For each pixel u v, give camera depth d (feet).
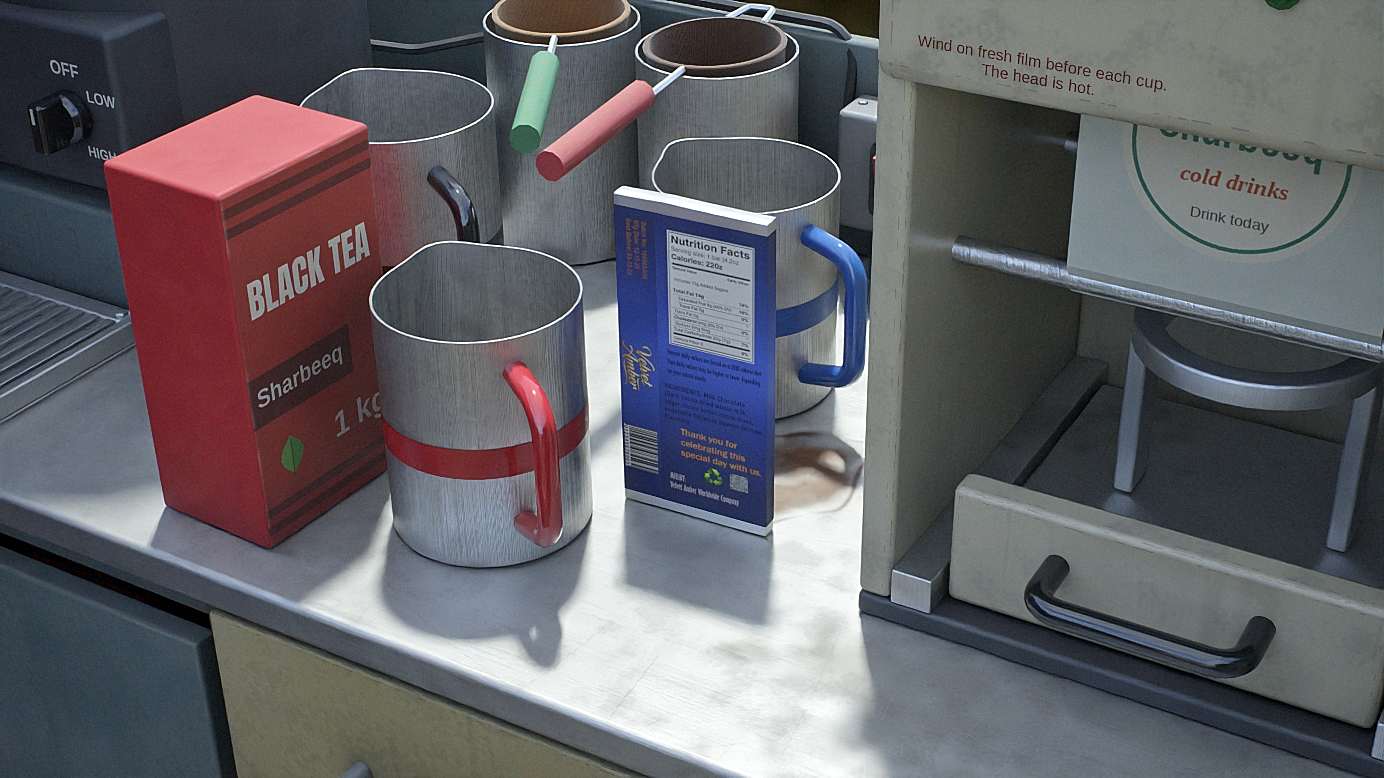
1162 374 2.801
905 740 2.691
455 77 3.517
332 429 3.151
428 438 2.947
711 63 3.845
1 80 3.632
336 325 3.089
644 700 2.773
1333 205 2.437
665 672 2.828
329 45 3.783
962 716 2.734
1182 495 3.063
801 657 2.854
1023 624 2.852
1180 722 2.717
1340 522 2.896
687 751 2.679
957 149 2.683
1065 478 3.110
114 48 3.453
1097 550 2.716
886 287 2.652
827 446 3.361
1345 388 2.724
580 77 3.774
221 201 2.800
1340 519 2.893
